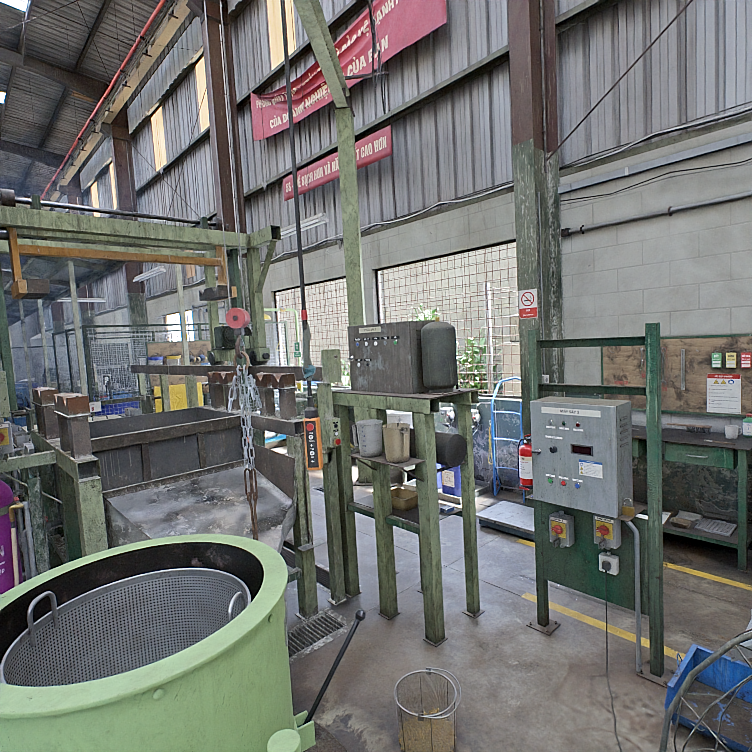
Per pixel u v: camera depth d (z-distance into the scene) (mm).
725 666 2165
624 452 2243
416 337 2750
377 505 2912
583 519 2518
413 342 2733
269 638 1188
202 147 10092
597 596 2502
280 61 7728
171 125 11180
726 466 3266
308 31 3979
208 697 1019
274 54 7833
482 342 8629
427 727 2068
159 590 1562
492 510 4326
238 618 1138
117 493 2757
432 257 5682
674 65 3795
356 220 5442
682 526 3546
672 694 2050
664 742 649
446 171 5520
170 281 12178
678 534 3527
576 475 2316
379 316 6462
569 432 2322
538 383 2645
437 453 2694
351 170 5401
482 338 8061
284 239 8135
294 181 2150
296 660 2600
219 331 4014
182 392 6704
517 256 4299
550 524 2584
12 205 2720
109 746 920
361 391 3036
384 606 2955
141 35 9610
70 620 1401
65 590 1477
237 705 1077
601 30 4164
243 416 2150
